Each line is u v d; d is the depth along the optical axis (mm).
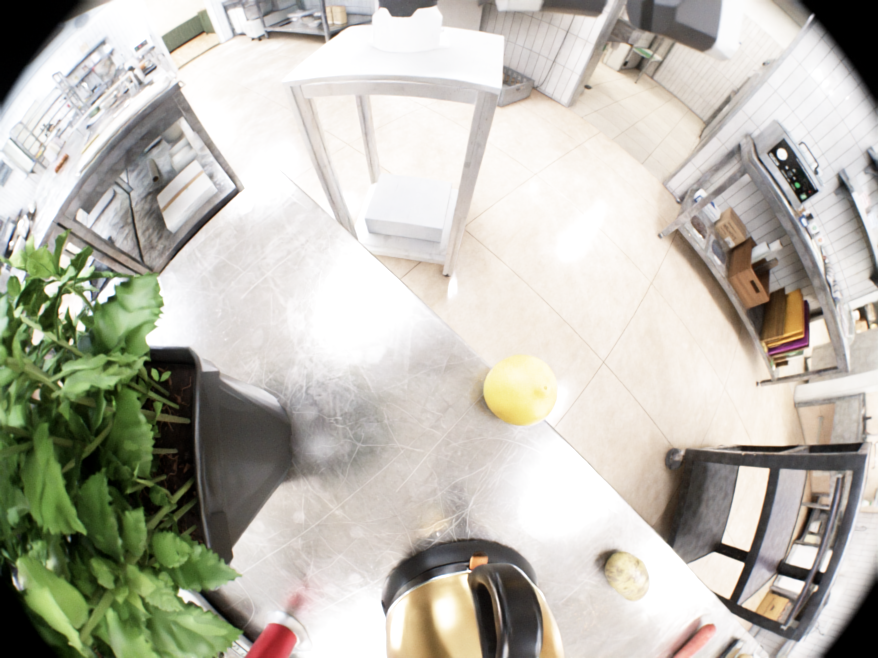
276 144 1325
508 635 78
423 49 373
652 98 1981
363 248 272
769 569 328
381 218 951
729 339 1270
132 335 55
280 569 195
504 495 230
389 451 233
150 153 1080
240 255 261
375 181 1095
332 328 252
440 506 225
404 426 238
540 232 1278
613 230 1331
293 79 341
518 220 1283
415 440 236
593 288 1235
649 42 1680
